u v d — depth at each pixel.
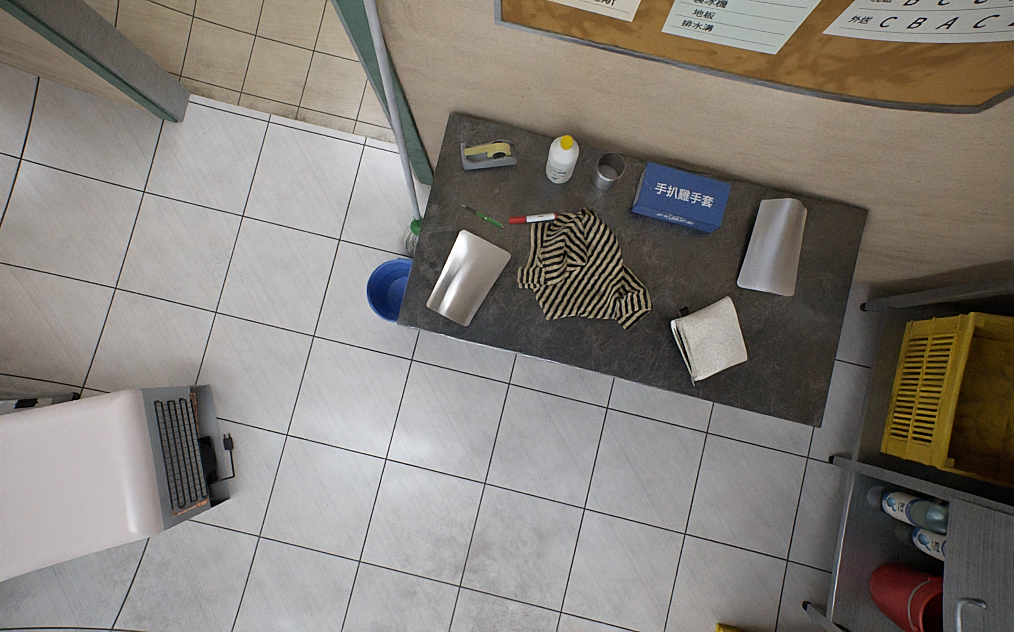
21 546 1.744
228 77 2.372
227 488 2.244
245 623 2.229
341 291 2.312
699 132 1.389
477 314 1.540
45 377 2.294
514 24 1.111
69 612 2.238
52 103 2.363
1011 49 0.975
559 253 1.471
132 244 2.327
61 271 2.321
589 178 1.563
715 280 1.543
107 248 2.326
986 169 1.317
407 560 2.241
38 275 2.320
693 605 2.225
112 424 1.764
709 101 1.243
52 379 2.293
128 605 2.238
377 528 2.249
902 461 2.092
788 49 1.007
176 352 2.298
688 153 1.515
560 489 2.256
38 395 2.129
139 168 2.348
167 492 1.871
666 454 2.264
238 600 2.234
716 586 2.230
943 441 1.840
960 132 1.193
